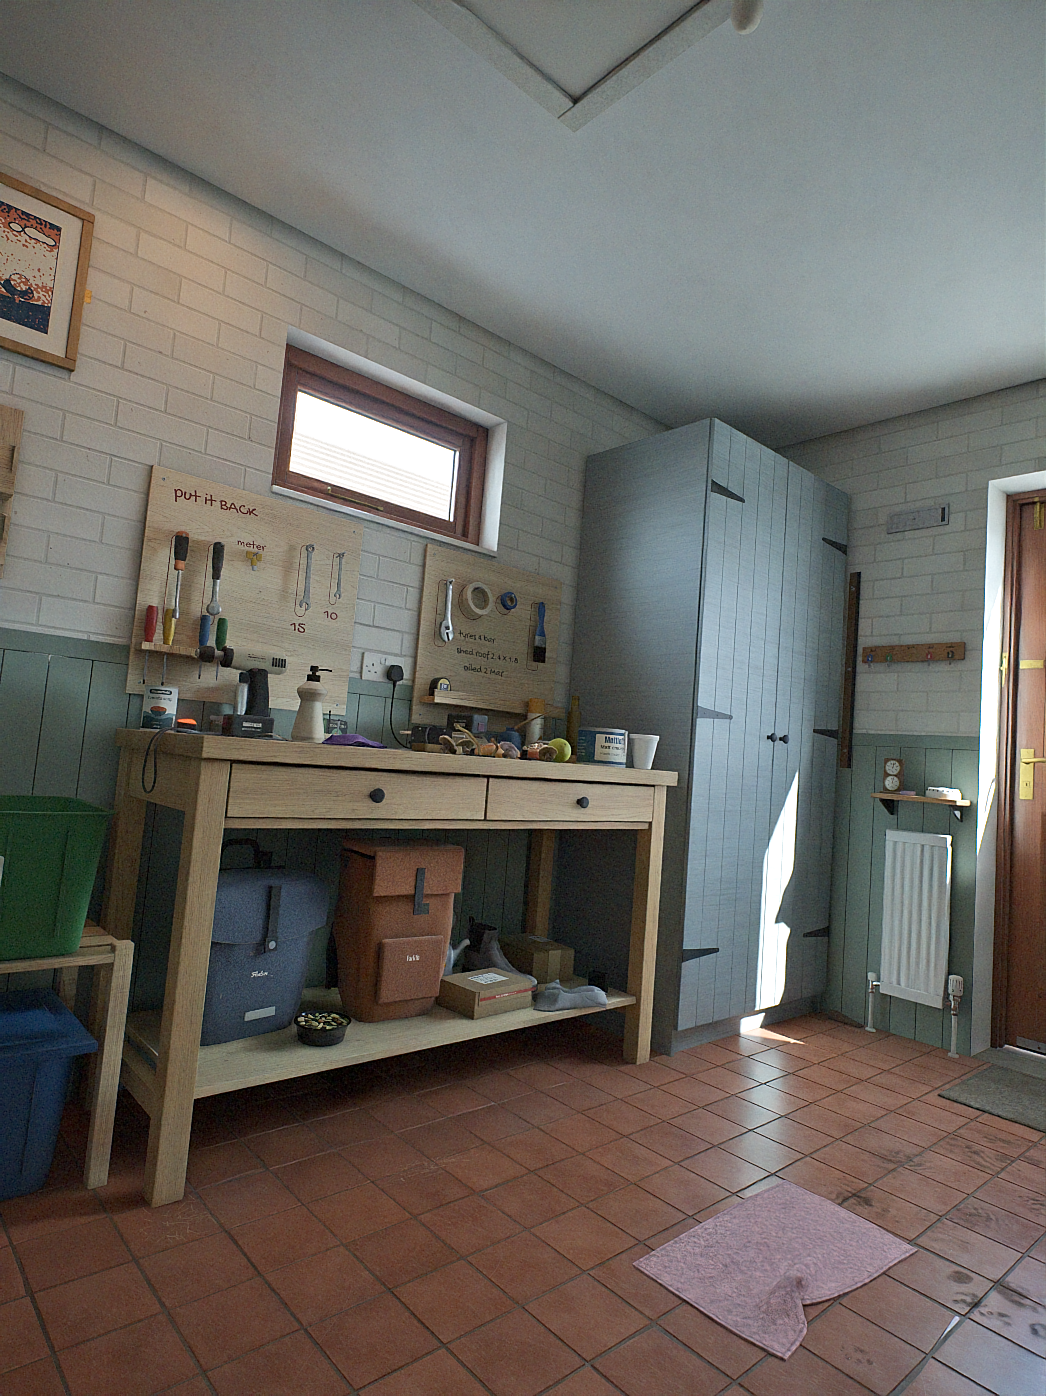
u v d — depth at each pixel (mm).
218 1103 1989
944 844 2866
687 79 1743
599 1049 2576
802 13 1572
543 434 3007
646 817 2503
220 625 2141
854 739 3223
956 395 3035
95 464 1993
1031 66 1647
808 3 1551
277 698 2288
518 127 1912
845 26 1592
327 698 2392
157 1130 1550
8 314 1864
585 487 3144
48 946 1549
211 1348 1194
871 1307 1408
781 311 2580
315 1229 1506
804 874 3073
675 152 1951
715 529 2709
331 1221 1535
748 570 2839
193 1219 1507
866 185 2009
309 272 2381
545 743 2556
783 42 1637
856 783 3197
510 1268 1437
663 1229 1597
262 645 2260
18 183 1874
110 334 2019
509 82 1787
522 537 2932
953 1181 1888
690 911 2599
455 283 2568
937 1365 1278
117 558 2025
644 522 2894
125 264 2044
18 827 1502
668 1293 1402
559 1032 2710
